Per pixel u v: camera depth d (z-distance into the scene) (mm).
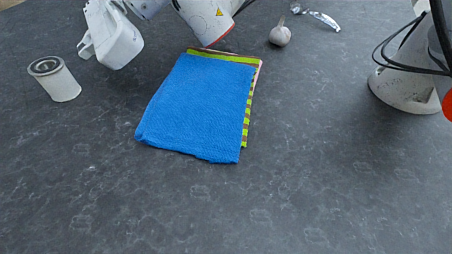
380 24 679
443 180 358
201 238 300
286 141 402
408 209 328
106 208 323
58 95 442
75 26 653
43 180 350
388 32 649
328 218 318
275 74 522
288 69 535
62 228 306
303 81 508
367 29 660
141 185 346
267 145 396
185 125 389
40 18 678
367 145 398
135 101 462
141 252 289
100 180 351
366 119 437
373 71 504
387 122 433
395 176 361
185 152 378
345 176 360
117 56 364
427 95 429
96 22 404
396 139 407
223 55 496
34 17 681
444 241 303
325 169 367
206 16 399
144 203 329
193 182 351
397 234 306
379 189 346
